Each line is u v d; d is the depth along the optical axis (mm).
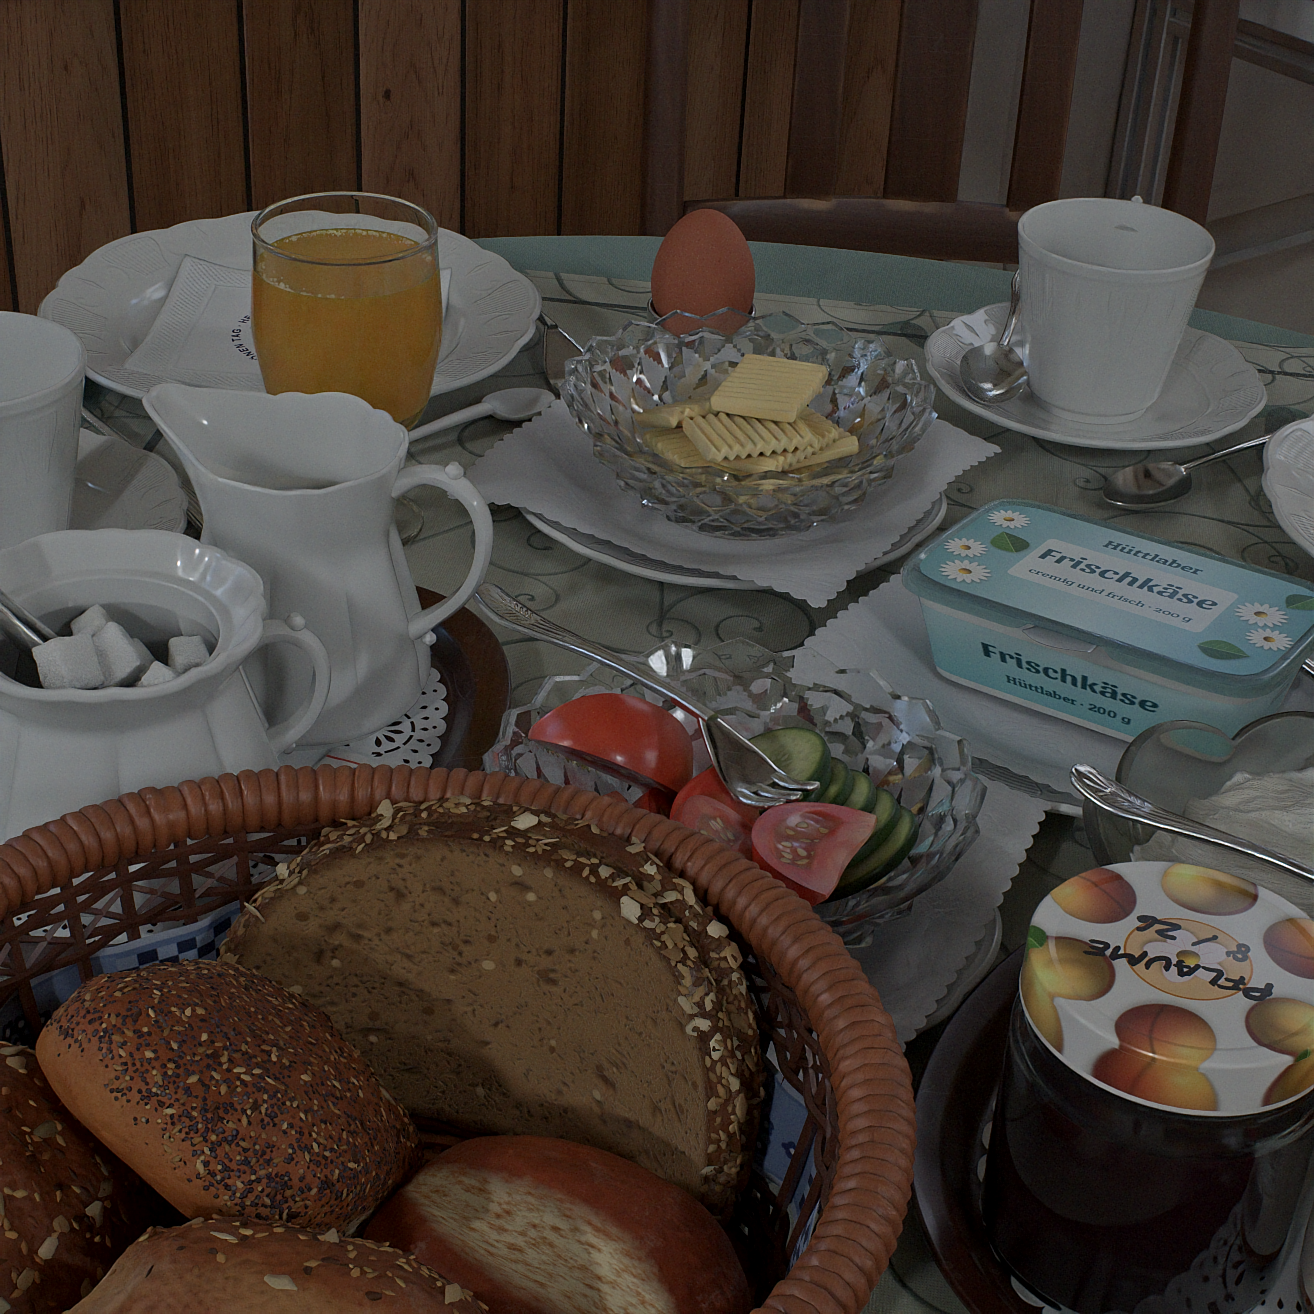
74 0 1613
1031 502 901
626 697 660
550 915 544
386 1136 509
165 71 1680
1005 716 753
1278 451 904
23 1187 471
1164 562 758
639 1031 535
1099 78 2310
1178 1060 491
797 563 805
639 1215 488
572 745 650
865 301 1065
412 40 1795
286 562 693
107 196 1698
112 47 1647
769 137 2066
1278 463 896
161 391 708
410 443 920
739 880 542
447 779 574
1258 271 2625
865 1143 469
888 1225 454
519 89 1877
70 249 1700
